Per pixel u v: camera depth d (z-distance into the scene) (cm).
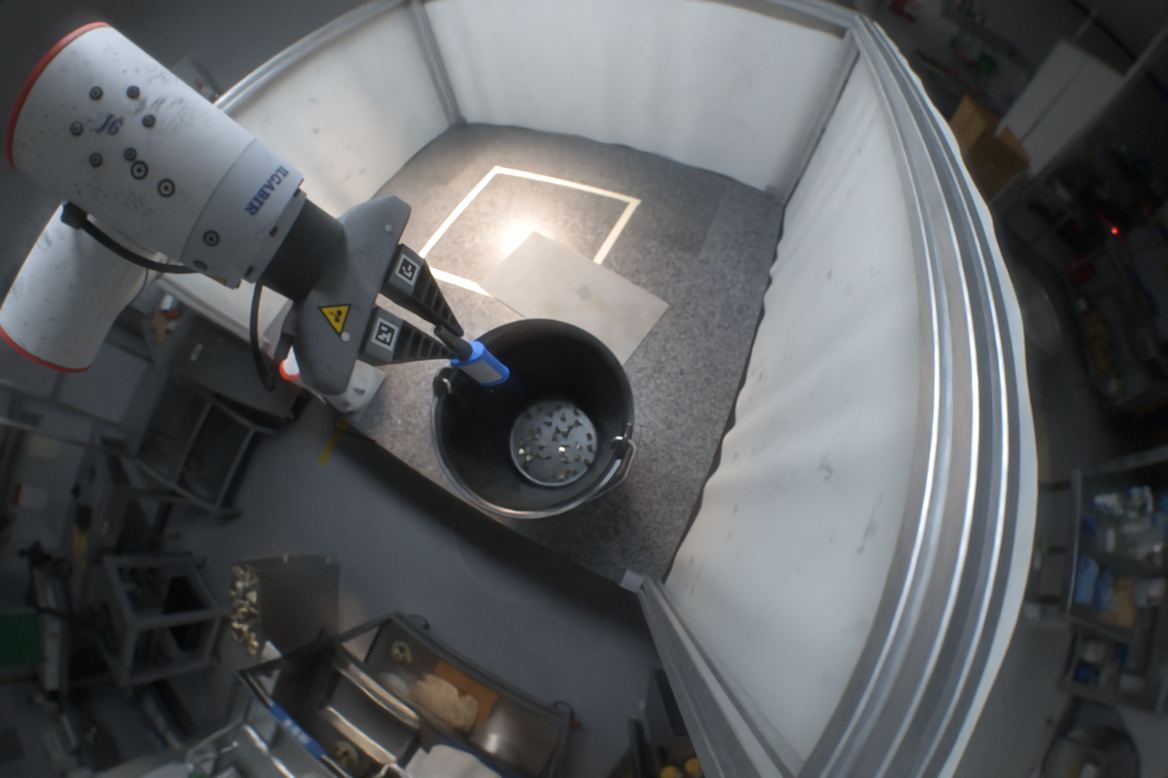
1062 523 99.5
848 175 44.0
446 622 118.6
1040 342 98.6
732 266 87.7
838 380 32.2
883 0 169.0
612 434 56.1
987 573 7.3
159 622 68.0
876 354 26.1
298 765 33.5
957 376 11.0
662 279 86.8
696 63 71.0
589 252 91.0
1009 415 9.1
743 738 12.8
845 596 17.4
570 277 87.9
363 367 76.4
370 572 126.0
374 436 75.5
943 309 13.8
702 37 63.3
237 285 13.3
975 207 13.8
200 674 96.1
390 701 65.6
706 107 82.3
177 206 7.8
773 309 71.8
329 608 111.0
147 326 80.4
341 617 116.5
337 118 78.8
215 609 102.3
